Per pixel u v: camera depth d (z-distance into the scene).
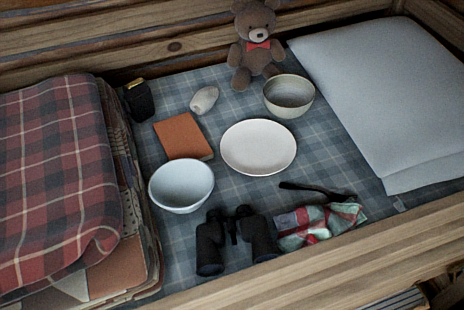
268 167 0.900
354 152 0.938
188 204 0.835
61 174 0.734
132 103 0.960
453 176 0.859
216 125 1.018
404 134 0.843
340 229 0.752
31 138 0.812
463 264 0.884
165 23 1.157
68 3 1.020
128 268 0.669
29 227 0.662
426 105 0.879
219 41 1.188
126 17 1.027
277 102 1.054
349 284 0.788
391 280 0.794
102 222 0.656
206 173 0.838
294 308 0.759
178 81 1.149
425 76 0.951
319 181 0.881
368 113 0.891
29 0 0.974
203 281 0.727
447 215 0.594
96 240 0.645
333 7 1.246
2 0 0.950
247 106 1.064
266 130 0.983
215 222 0.766
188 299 0.489
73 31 1.004
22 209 0.689
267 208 0.833
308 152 0.942
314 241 0.737
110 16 1.009
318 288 0.646
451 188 0.860
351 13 1.291
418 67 0.978
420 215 0.563
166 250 0.773
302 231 0.742
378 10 1.414
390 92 0.909
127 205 0.752
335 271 0.633
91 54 1.083
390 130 0.853
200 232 0.750
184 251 0.769
